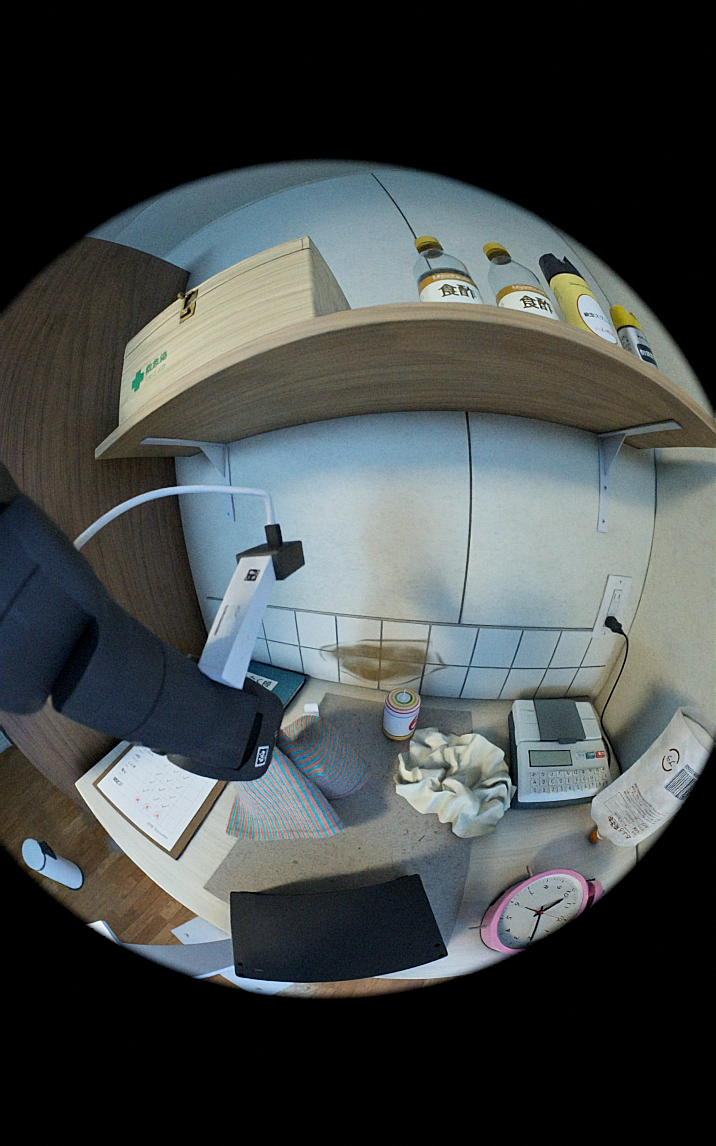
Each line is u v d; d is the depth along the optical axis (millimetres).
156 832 162
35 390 120
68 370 161
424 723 365
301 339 121
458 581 350
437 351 128
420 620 394
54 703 56
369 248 164
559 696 321
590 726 199
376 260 179
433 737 320
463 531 324
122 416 214
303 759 235
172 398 170
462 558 337
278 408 263
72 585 55
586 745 175
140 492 397
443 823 191
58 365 136
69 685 57
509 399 186
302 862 163
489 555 320
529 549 292
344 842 189
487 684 375
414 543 357
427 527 342
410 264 167
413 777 254
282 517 420
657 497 141
